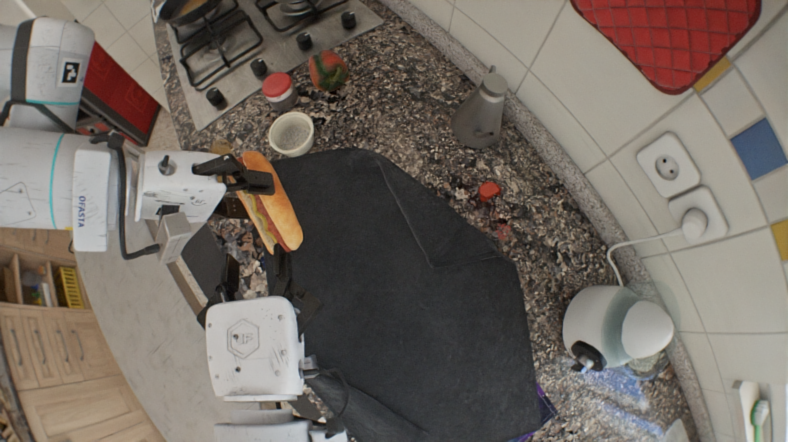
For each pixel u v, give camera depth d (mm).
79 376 719
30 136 122
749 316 218
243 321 253
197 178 265
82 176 156
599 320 363
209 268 1103
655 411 388
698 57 168
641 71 245
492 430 399
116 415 794
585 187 469
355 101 564
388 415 391
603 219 464
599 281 472
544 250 488
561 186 521
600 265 480
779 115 115
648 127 303
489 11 428
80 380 711
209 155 286
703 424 330
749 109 150
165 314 518
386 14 639
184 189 259
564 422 401
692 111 226
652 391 403
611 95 332
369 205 503
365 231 490
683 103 233
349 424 404
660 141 286
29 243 817
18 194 111
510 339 444
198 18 589
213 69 591
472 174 524
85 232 168
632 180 378
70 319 849
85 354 838
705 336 322
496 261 479
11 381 314
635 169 362
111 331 494
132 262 546
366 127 548
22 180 113
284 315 259
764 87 121
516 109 517
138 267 544
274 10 645
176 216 236
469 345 442
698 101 212
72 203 153
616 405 402
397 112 557
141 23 829
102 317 502
